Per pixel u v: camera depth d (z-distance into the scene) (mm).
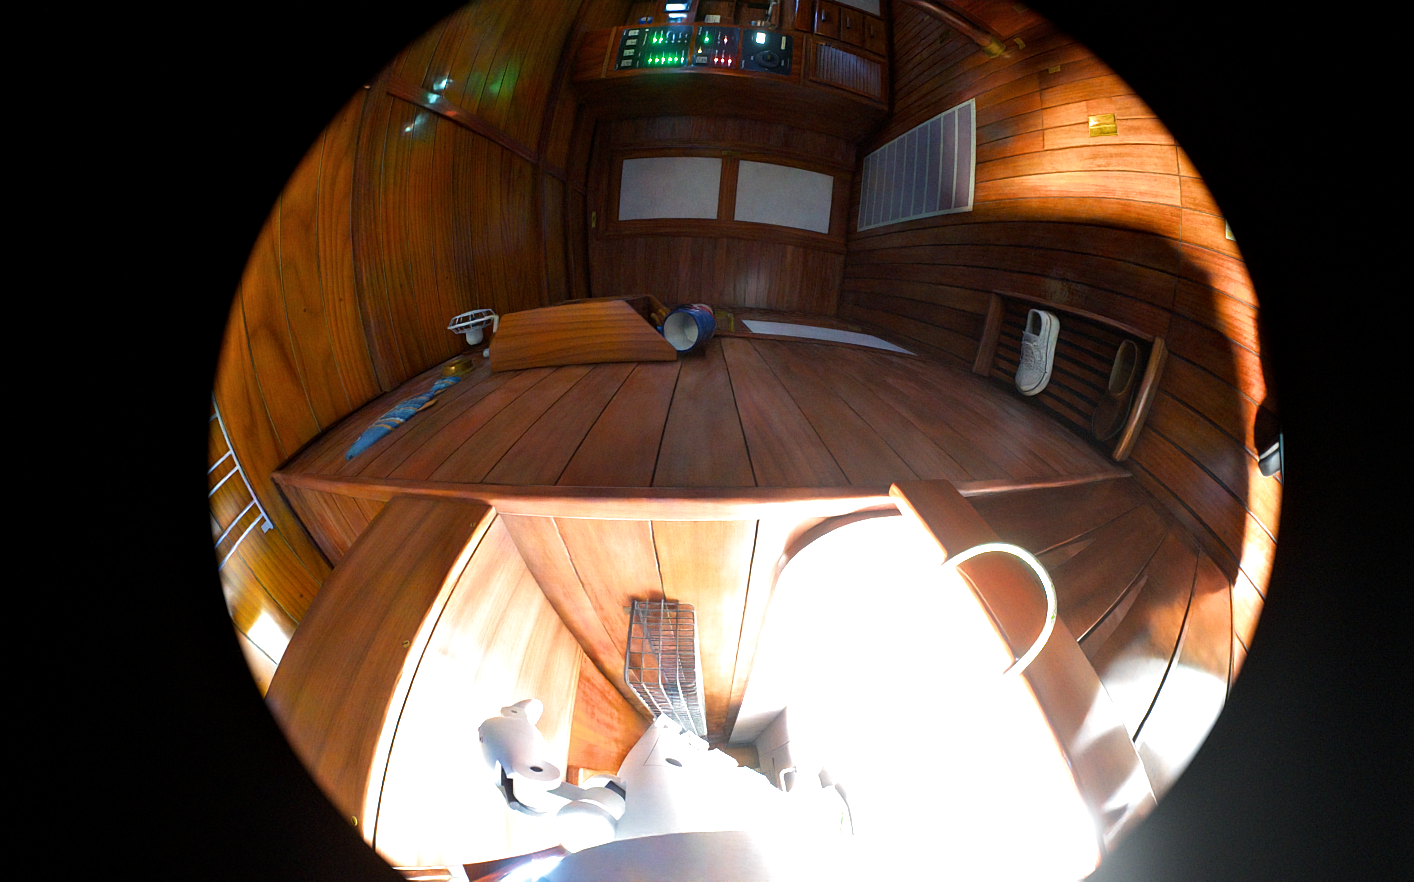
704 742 132
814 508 245
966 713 145
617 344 551
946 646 189
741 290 2176
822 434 355
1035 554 196
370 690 51
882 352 954
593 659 388
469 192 556
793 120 1322
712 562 274
